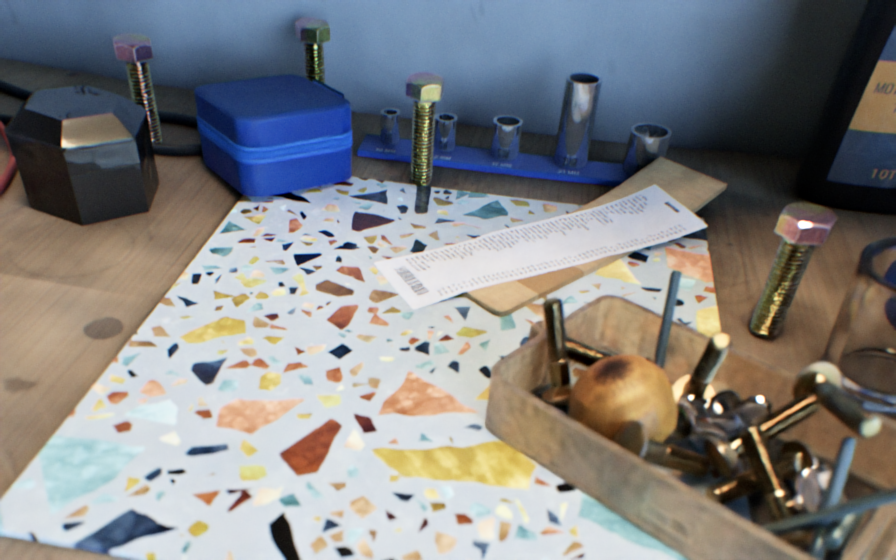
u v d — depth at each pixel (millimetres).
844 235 618
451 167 687
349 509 386
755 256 592
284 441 420
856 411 365
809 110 705
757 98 706
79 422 424
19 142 562
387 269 553
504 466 414
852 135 616
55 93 583
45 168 566
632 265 570
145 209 601
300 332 494
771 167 706
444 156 689
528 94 736
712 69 698
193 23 756
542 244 579
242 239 575
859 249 603
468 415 443
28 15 786
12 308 503
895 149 613
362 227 597
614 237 589
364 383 460
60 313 502
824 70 686
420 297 528
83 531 369
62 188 570
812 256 594
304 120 599
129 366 461
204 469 402
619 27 691
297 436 424
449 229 600
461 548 371
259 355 475
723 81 702
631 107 727
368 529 377
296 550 366
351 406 444
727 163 711
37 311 502
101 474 397
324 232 588
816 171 642
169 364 464
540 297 534
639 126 671
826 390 388
